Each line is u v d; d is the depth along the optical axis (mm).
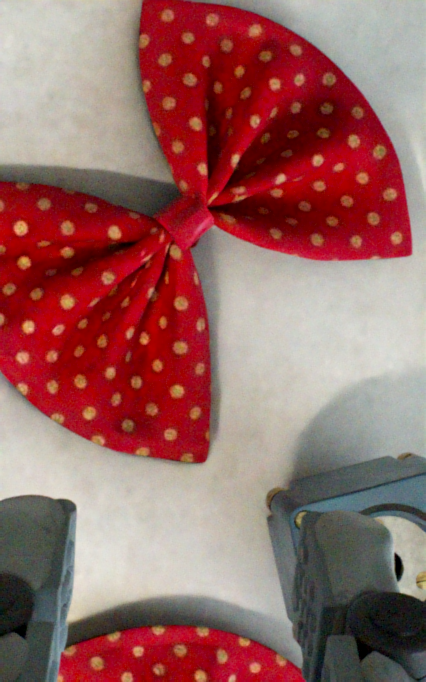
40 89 324
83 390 322
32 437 332
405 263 347
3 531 204
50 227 315
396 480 311
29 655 183
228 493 343
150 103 322
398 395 350
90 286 315
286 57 326
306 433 346
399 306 348
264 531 346
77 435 334
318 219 331
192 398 331
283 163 324
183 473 340
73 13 324
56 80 325
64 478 334
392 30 341
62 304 315
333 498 309
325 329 344
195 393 331
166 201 333
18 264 322
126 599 340
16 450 331
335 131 329
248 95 322
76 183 328
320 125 330
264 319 341
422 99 344
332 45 338
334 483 319
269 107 324
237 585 346
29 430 331
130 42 328
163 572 341
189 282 326
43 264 323
